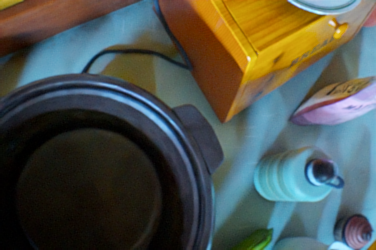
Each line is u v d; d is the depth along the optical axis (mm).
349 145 587
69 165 390
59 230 353
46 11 430
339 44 631
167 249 325
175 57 552
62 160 390
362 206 543
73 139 404
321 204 523
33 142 367
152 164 419
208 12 414
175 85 532
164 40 559
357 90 427
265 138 543
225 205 477
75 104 337
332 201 531
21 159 360
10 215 322
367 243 467
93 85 315
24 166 366
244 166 512
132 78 515
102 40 524
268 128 552
